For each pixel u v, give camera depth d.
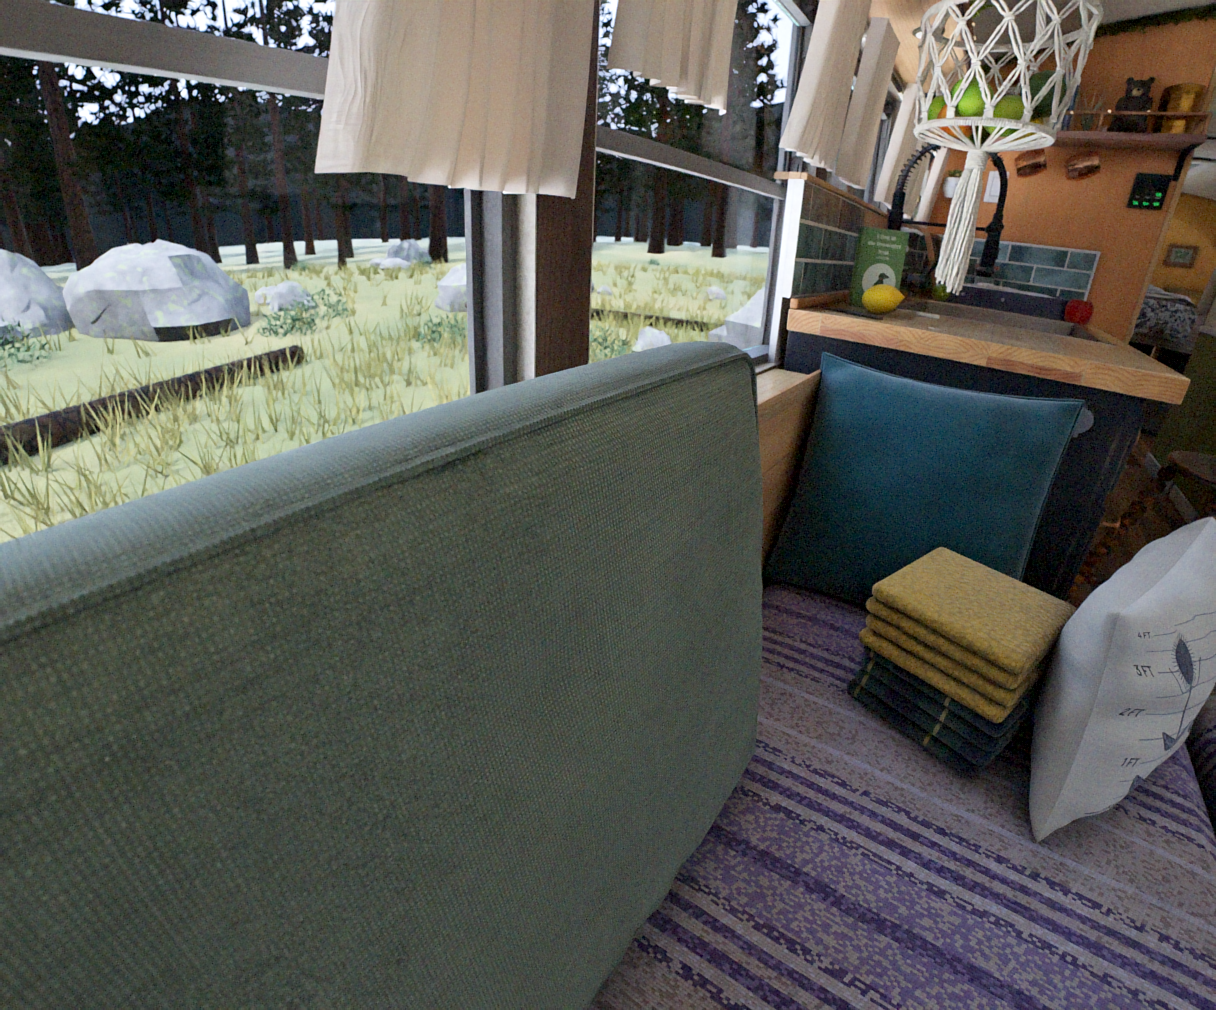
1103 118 1.640
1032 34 1.588
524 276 0.491
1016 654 0.538
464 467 0.248
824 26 0.731
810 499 0.949
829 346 1.006
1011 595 0.635
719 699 0.478
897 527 0.850
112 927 0.139
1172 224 4.130
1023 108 0.721
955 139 0.810
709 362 0.420
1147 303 3.521
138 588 0.149
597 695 0.322
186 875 0.154
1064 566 0.873
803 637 0.864
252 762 0.168
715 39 0.535
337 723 0.191
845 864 0.524
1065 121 1.620
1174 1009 0.387
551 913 0.309
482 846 0.255
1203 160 3.008
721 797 0.532
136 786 0.141
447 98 0.335
